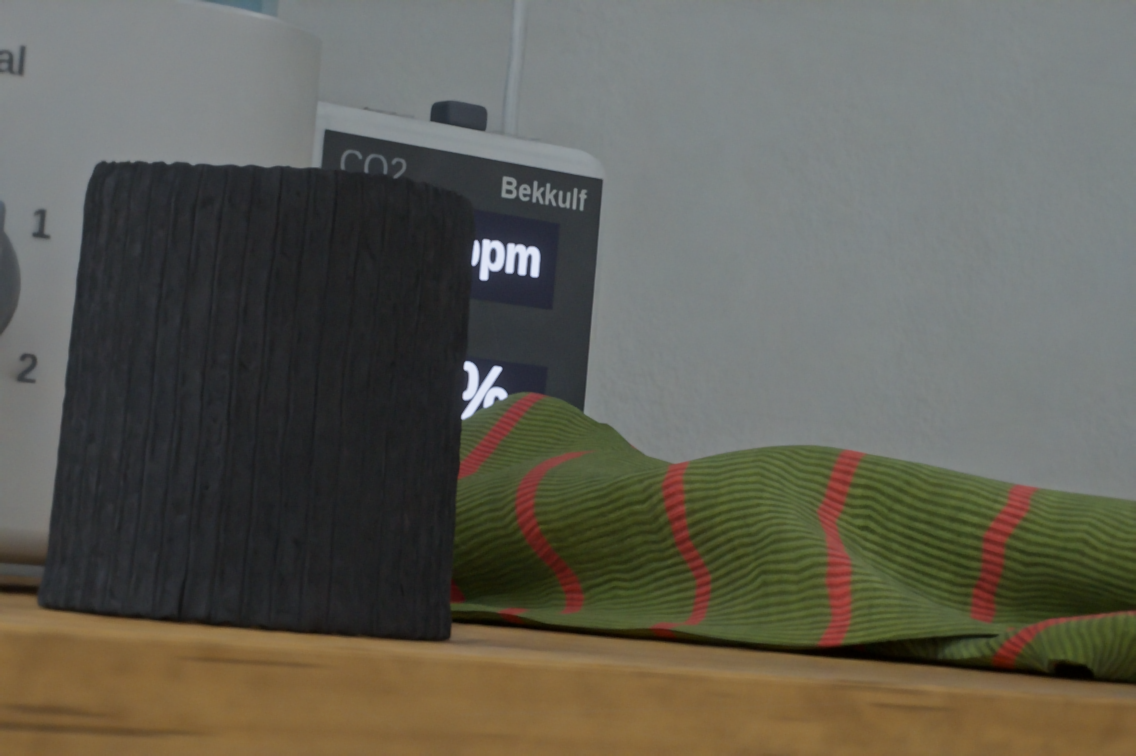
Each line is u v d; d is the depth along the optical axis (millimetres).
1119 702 475
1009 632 590
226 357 448
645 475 643
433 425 463
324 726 400
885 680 459
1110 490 1018
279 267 449
